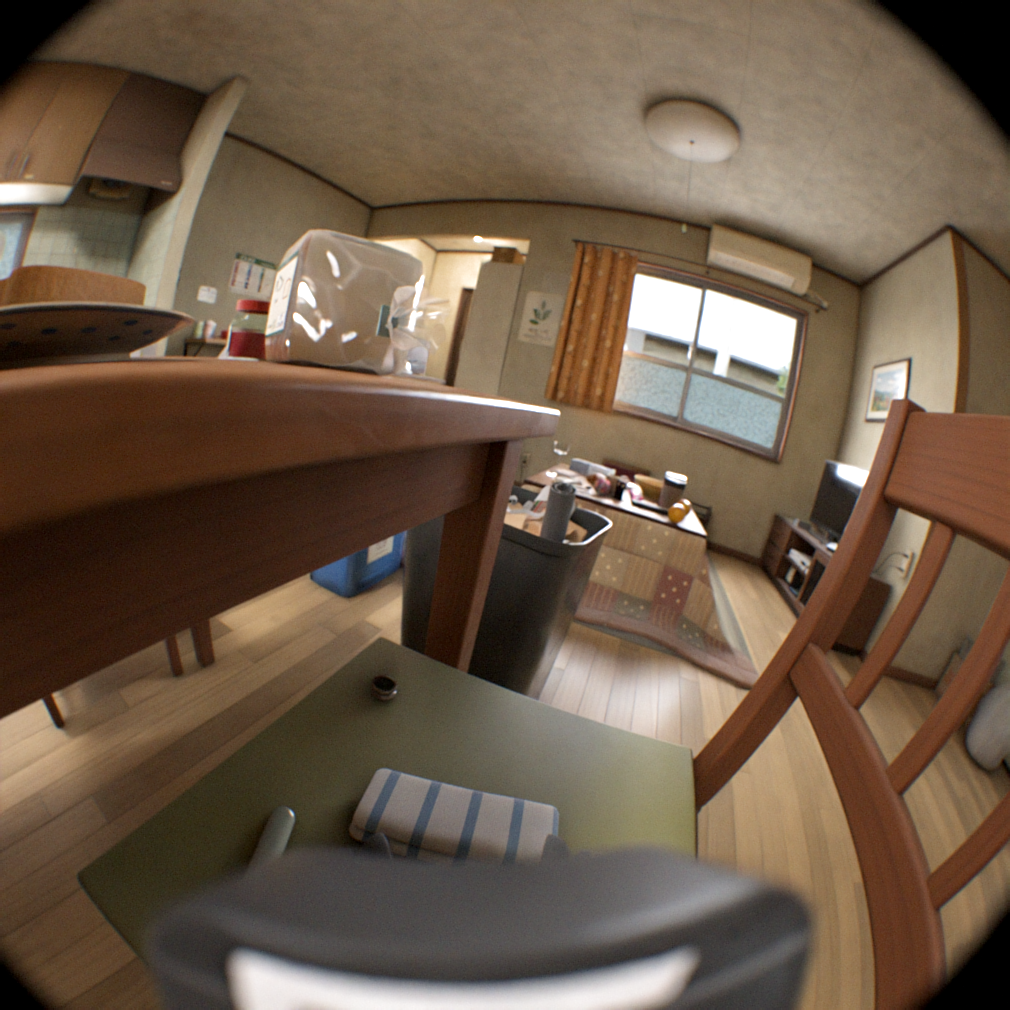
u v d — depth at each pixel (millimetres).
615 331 2647
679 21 515
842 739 159
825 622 242
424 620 848
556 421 417
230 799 203
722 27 448
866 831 97
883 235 1121
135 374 60
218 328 2349
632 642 1365
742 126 1019
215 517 141
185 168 1171
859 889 350
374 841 155
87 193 933
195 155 1128
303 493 187
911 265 1084
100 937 146
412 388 162
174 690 702
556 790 283
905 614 150
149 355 1208
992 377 716
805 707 215
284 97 1273
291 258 288
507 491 443
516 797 271
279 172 2117
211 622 967
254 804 208
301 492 185
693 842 232
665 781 298
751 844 570
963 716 75
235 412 88
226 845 169
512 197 2672
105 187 993
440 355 4729
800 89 561
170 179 1111
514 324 3001
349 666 379
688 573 1505
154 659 757
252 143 1744
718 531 2751
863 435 1868
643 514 1570
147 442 67
